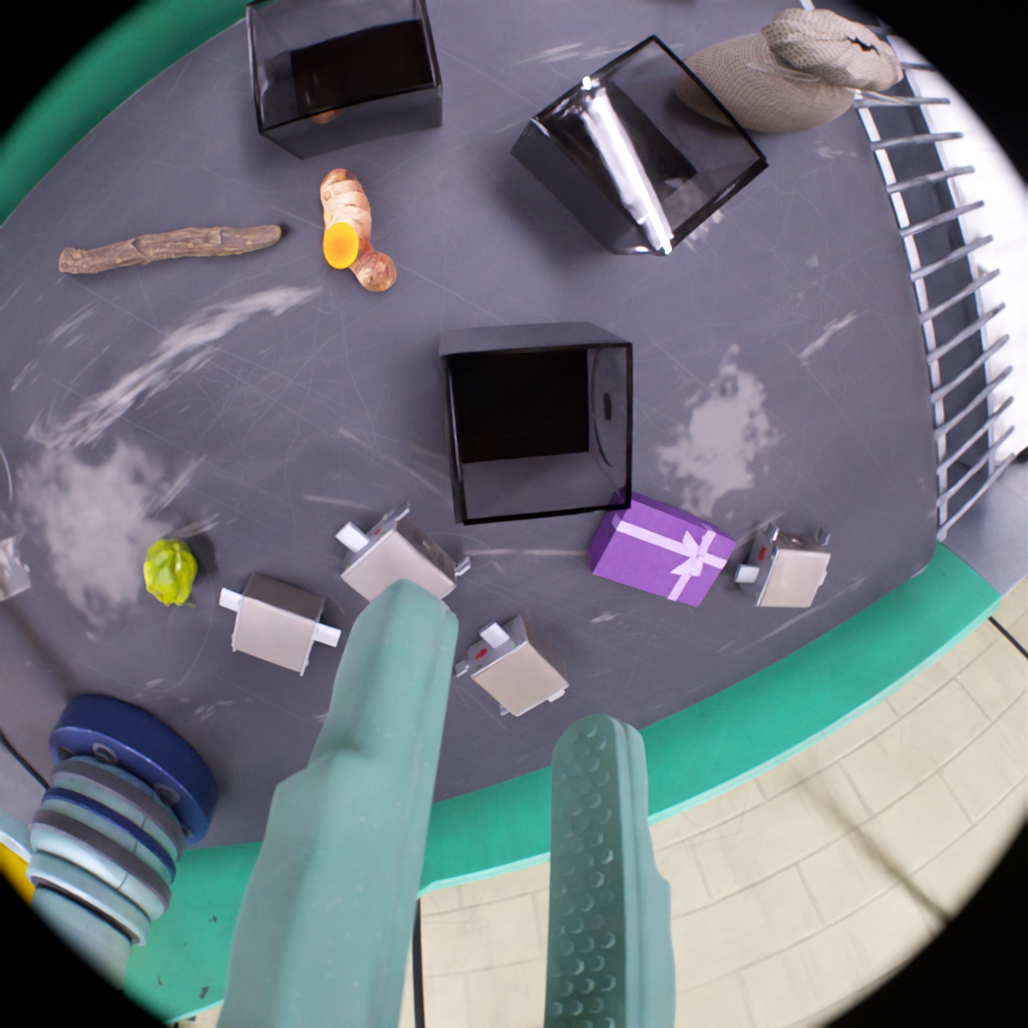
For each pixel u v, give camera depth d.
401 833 0.056
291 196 0.252
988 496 0.421
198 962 0.342
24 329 0.253
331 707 0.077
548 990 0.065
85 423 0.287
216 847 0.495
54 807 0.275
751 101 0.197
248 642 0.327
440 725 0.072
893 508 0.368
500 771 0.437
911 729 1.002
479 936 1.078
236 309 0.274
